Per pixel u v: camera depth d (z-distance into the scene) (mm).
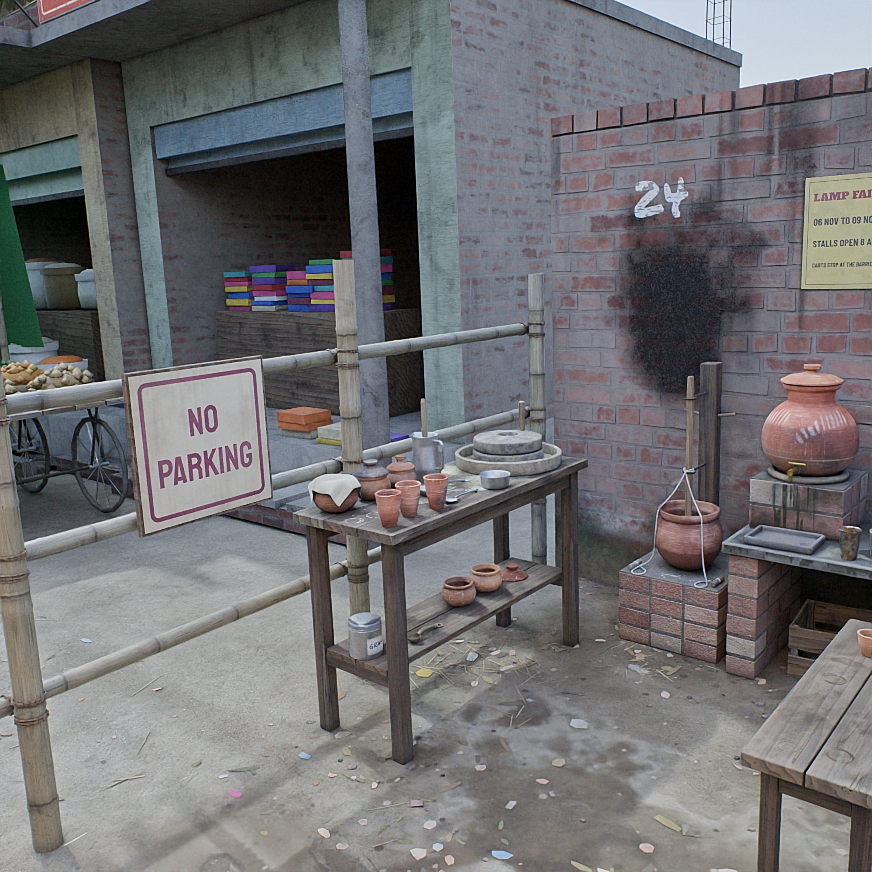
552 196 4022
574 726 2930
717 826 2398
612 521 4118
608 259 3895
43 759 2360
